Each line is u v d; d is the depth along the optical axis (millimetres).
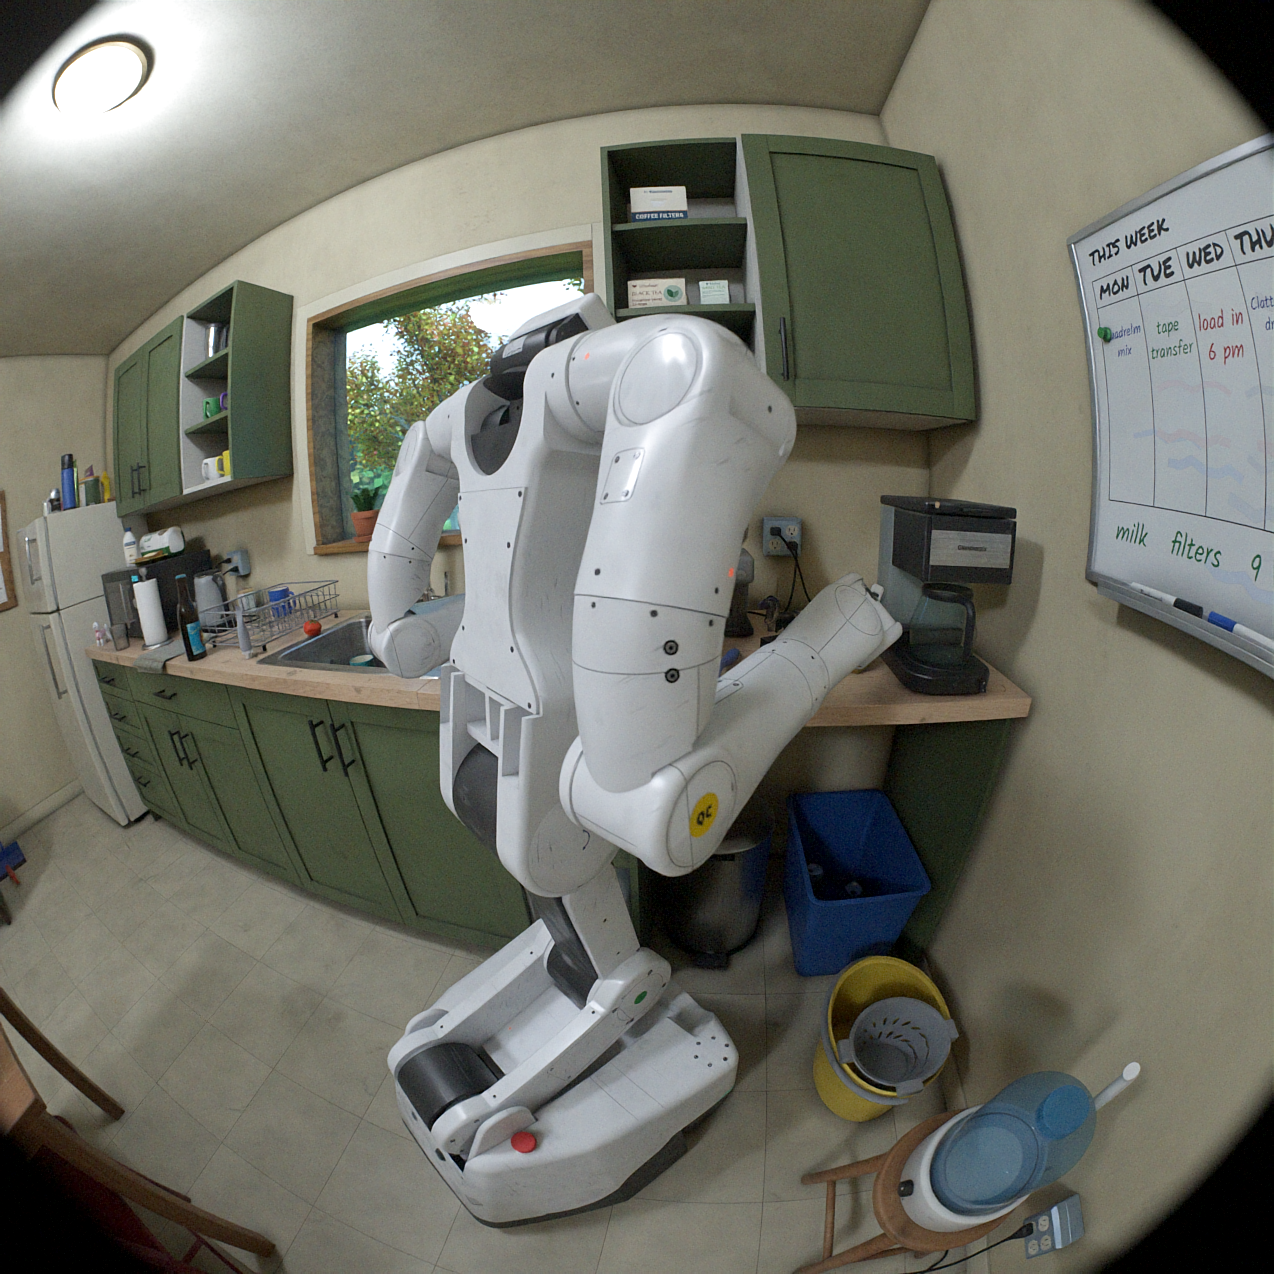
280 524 1606
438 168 1148
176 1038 626
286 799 1156
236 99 497
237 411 1220
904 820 1243
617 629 258
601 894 591
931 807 1075
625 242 982
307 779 1106
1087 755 543
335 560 1599
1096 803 498
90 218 545
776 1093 753
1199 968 174
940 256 772
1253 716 210
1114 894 398
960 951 811
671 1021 703
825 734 1467
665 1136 538
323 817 1138
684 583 255
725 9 534
